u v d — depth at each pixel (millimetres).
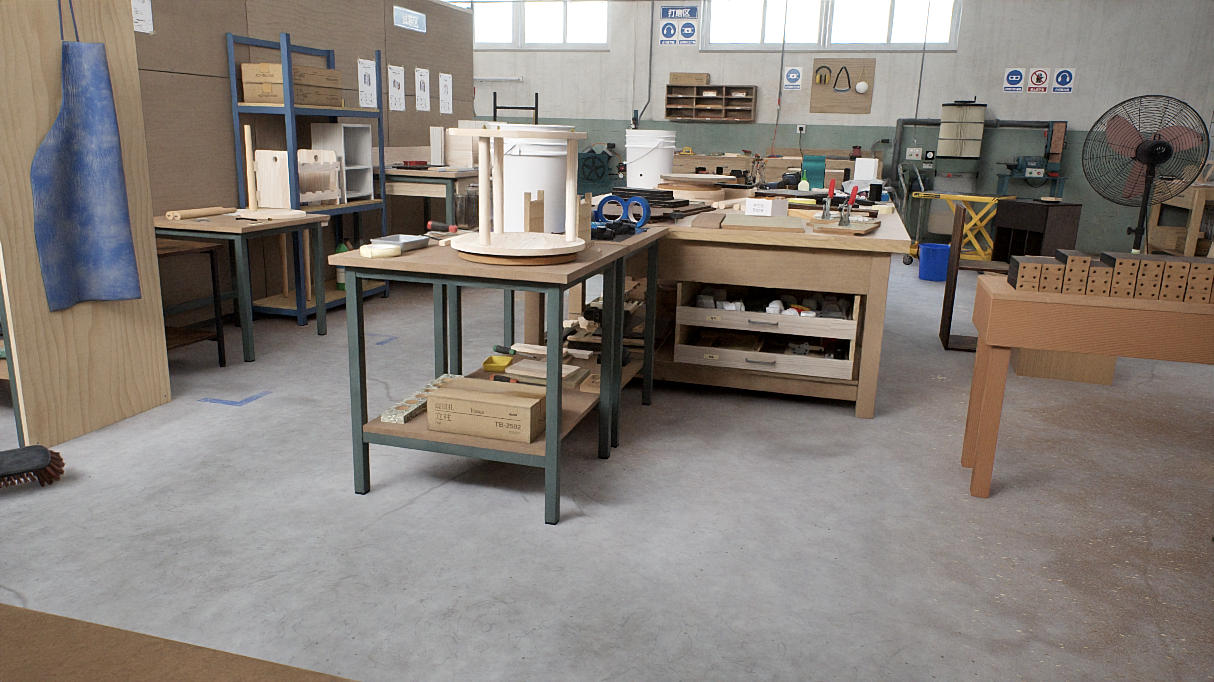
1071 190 8548
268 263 4859
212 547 2217
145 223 3137
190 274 4294
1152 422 3447
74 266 2862
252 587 2034
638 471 2789
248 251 4623
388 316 4922
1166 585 2176
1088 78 8294
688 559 2225
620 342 2897
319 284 4370
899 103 8805
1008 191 8706
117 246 2895
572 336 3694
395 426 2499
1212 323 2368
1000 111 8566
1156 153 4891
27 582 2032
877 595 2080
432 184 5367
